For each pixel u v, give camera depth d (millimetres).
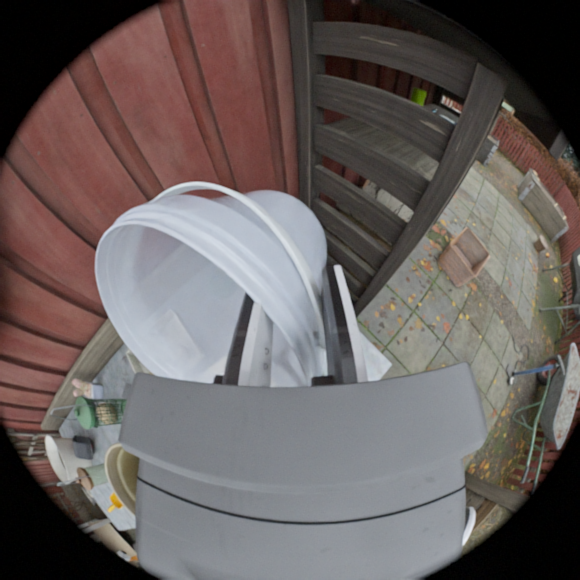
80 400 276
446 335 1261
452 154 221
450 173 252
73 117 102
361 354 57
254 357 63
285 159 549
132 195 314
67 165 154
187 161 356
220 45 168
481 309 1296
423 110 209
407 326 1319
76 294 336
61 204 196
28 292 187
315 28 164
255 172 517
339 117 525
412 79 494
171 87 197
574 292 619
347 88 276
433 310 1342
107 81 101
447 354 1208
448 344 1234
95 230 301
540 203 1425
